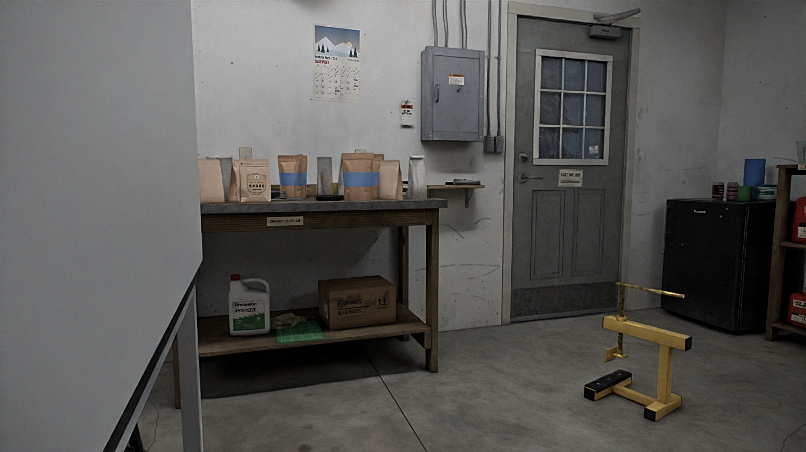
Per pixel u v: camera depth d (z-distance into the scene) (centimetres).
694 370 242.3
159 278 51.8
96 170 31.3
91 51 31.2
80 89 28.8
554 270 326.2
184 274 71.6
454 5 284.8
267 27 253.5
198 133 248.2
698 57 346.7
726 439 179.1
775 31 318.9
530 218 316.2
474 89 280.1
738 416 196.1
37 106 22.7
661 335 196.4
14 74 20.6
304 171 253.4
